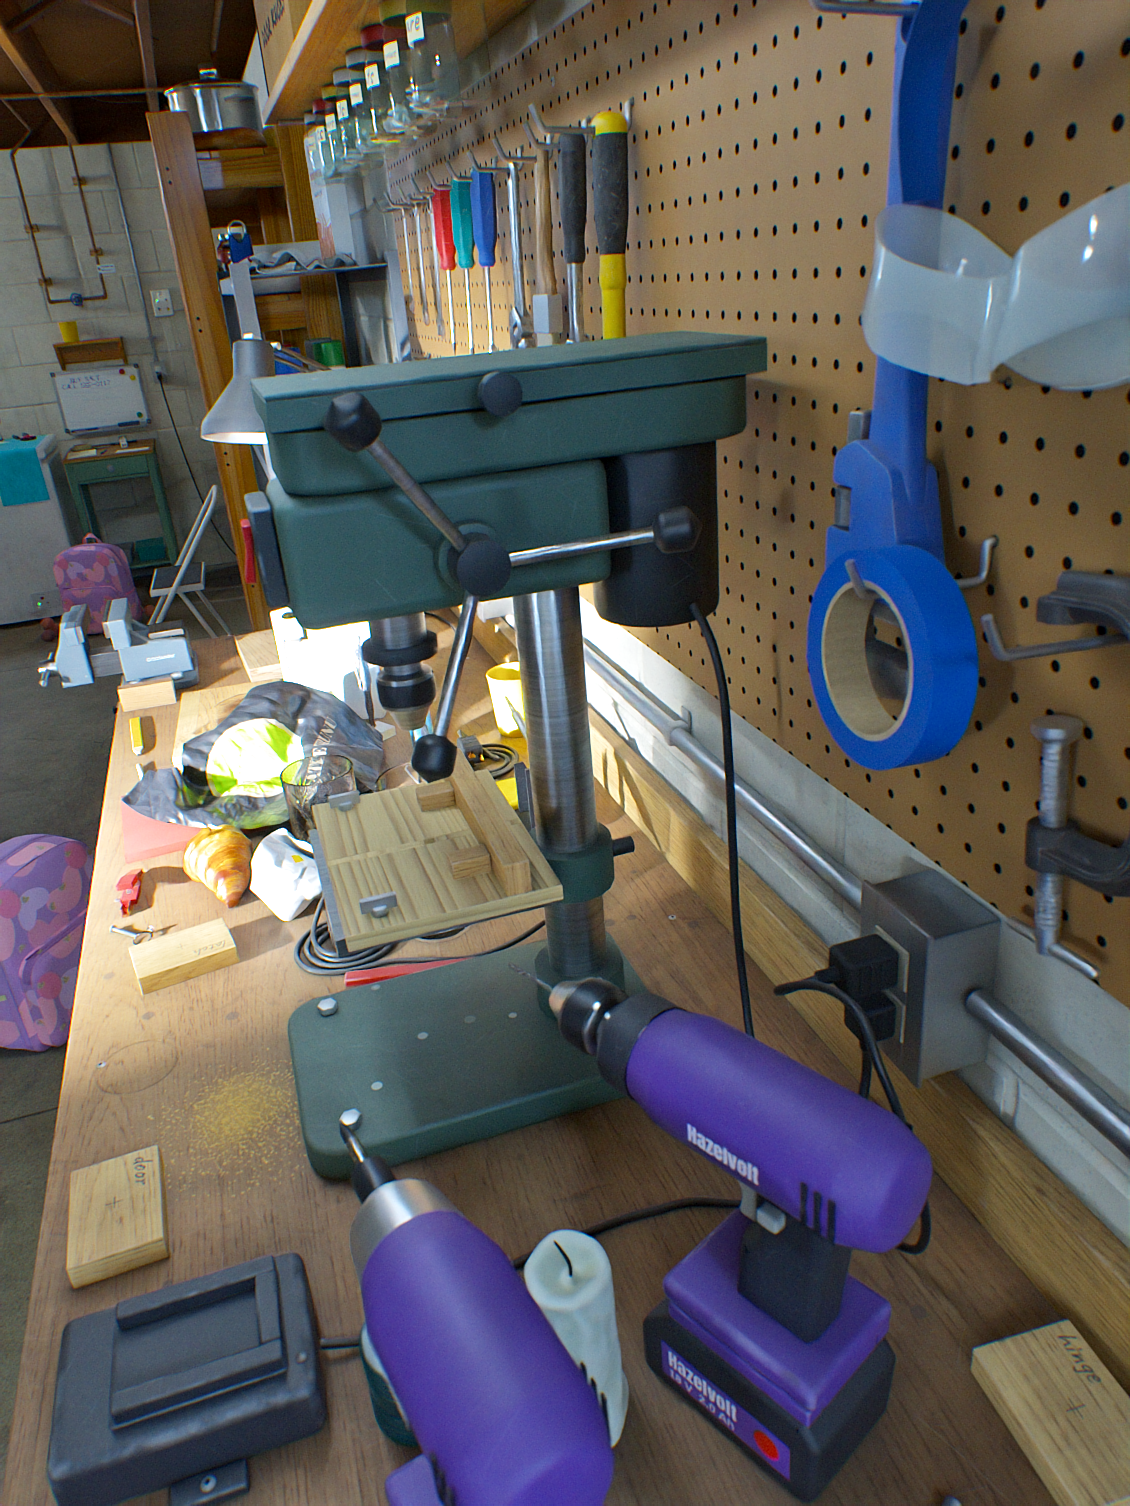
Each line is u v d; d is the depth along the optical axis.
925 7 0.440
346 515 0.633
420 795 0.827
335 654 1.512
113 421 5.962
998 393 0.519
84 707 4.345
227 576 6.142
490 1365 0.380
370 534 0.641
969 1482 0.547
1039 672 0.531
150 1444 0.561
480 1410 0.368
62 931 2.358
